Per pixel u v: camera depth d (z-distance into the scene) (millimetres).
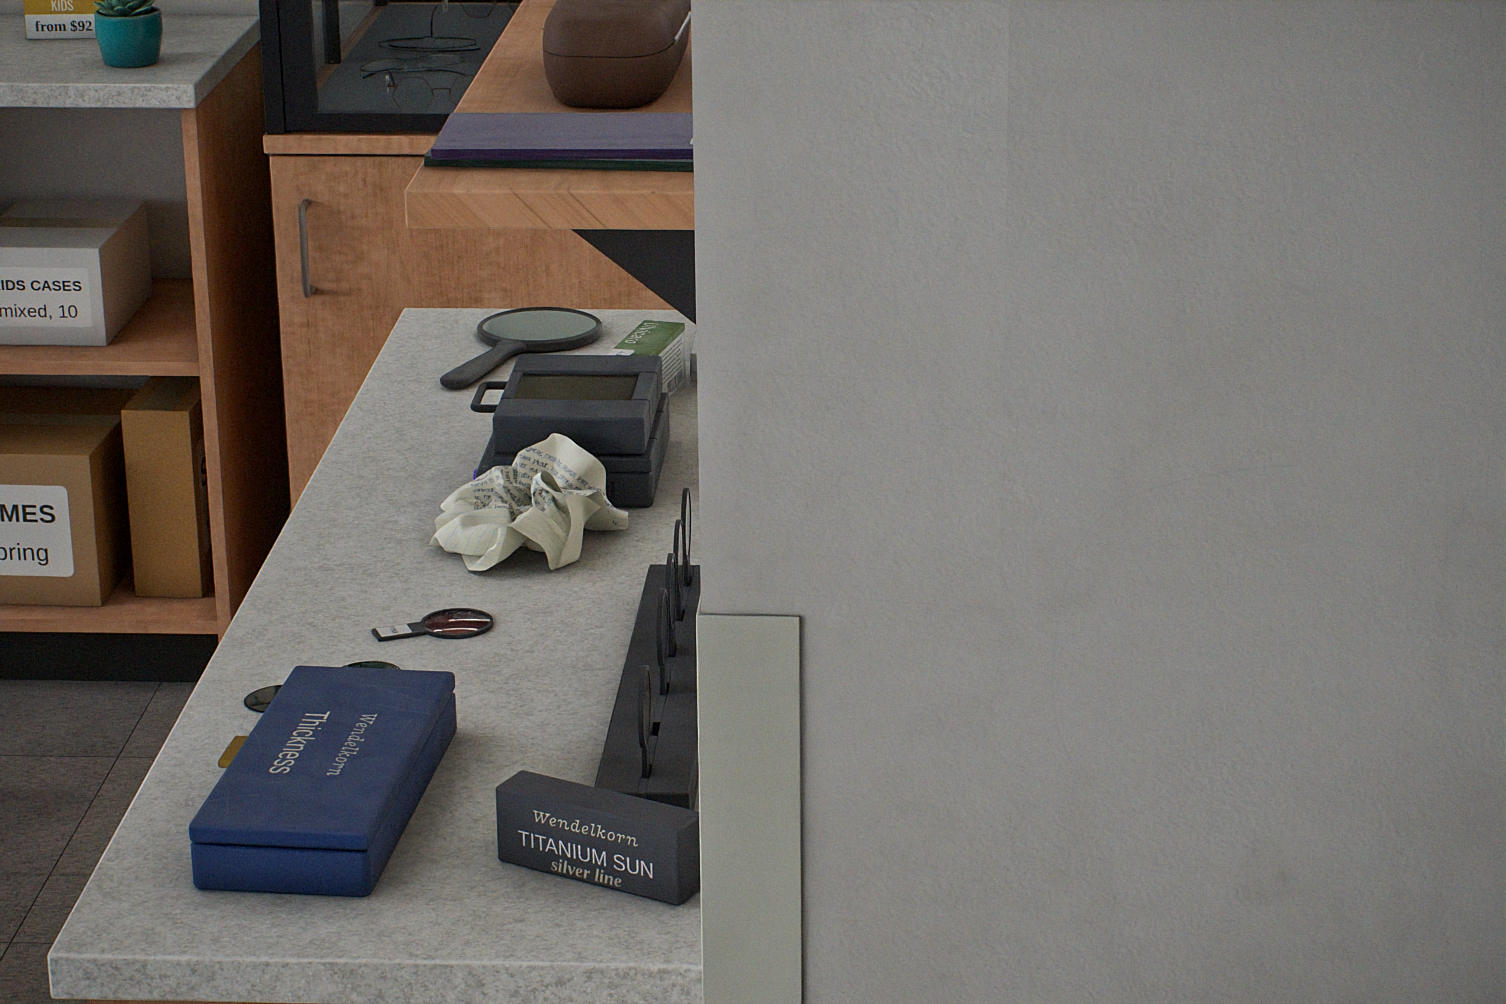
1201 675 1342
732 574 1339
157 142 4513
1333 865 1367
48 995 3605
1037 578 1332
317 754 2087
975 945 1390
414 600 2451
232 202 4310
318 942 1944
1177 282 1287
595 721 2240
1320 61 1255
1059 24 1256
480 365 2953
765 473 1324
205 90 4127
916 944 1391
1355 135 1264
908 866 1379
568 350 3028
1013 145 1273
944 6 1256
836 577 1337
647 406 2639
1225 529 1321
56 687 4403
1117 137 1270
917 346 1302
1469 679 1336
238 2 4455
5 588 4382
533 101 2019
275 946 1940
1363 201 1272
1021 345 1300
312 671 2213
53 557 4360
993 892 1381
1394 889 1370
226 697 2285
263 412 4516
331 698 2170
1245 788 1358
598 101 1992
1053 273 1289
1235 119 1264
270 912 1981
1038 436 1312
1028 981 1394
